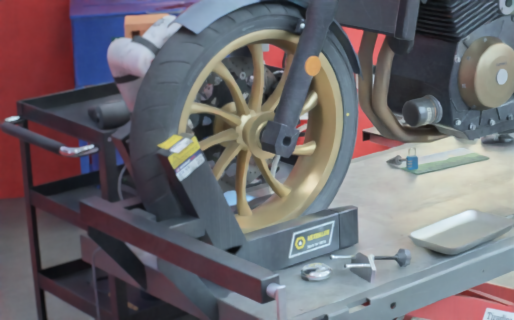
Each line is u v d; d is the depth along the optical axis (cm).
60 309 452.7
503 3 318.3
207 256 244.4
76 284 359.0
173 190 266.2
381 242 303.5
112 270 299.5
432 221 317.7
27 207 350.9
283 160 387.8
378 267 288.4
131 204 274.6
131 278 294.0
